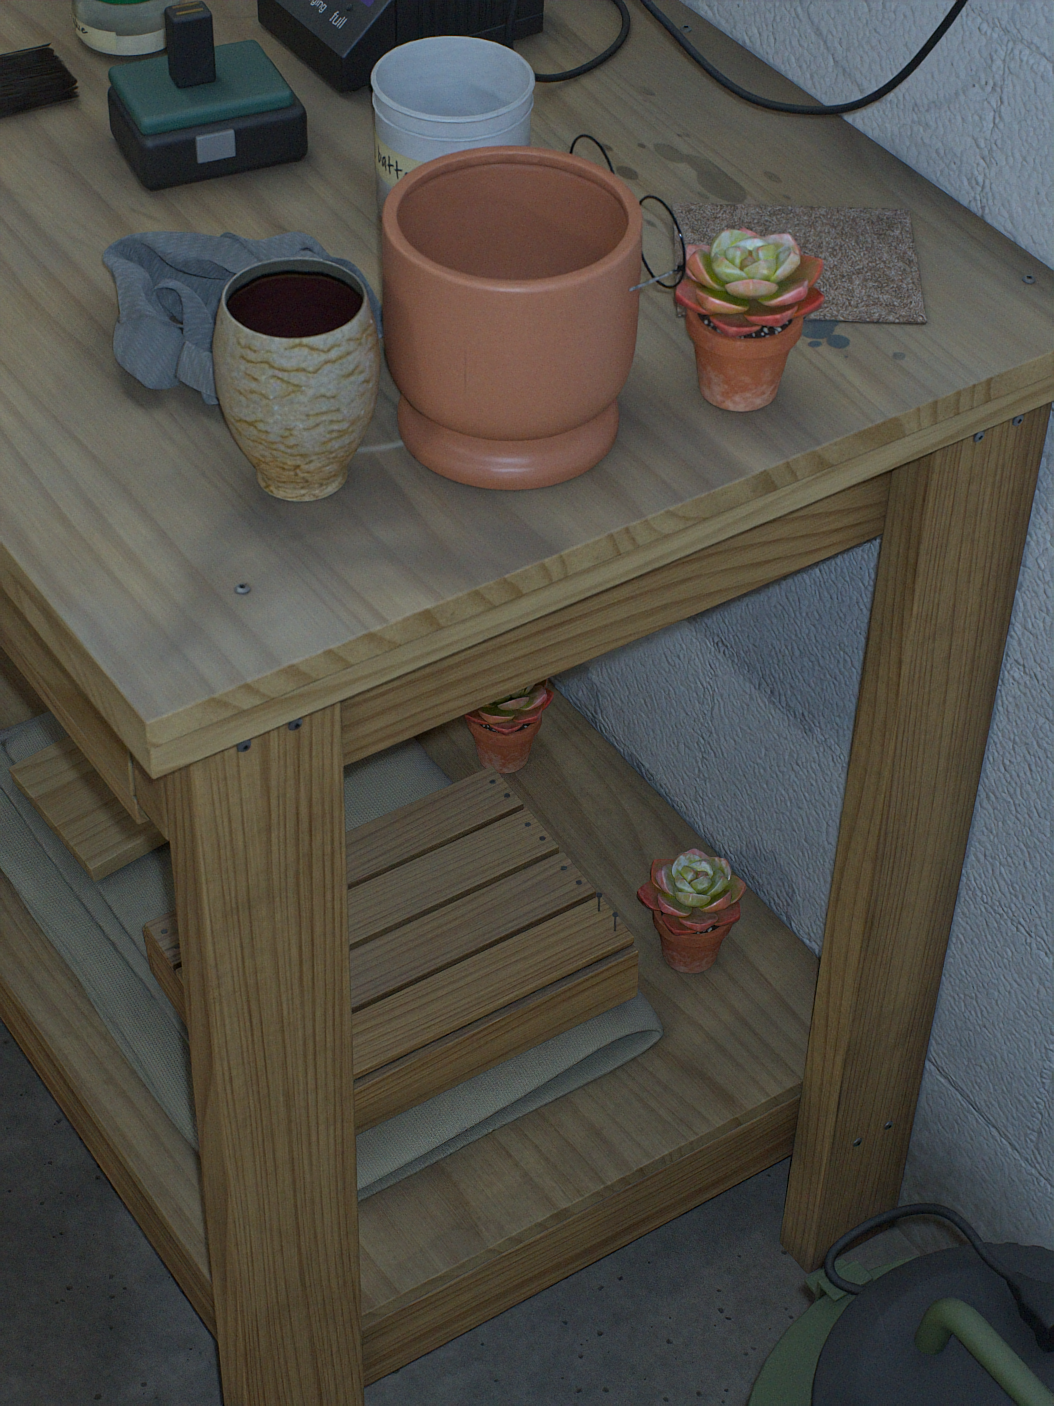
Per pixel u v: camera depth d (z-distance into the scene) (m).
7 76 1.661
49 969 2.078
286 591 1.339
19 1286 2.103
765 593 1.974
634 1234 2.005
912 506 1.611
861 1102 2.001
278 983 1.513
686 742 2.166
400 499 1.394
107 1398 2.032
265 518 1.380
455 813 2.067
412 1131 1.938
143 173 1.589
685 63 1.723
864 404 1.462
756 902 2.145
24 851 2.159
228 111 1.584
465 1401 2.036
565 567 1.374
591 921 1.990
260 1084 1.560
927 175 1.632
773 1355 1.669
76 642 1.315
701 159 1.640
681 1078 2.013
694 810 2.197
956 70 1.573
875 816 1.779
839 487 1.467
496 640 1.503
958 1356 1.587
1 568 1.383
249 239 1.478
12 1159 2.192
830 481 1.459
